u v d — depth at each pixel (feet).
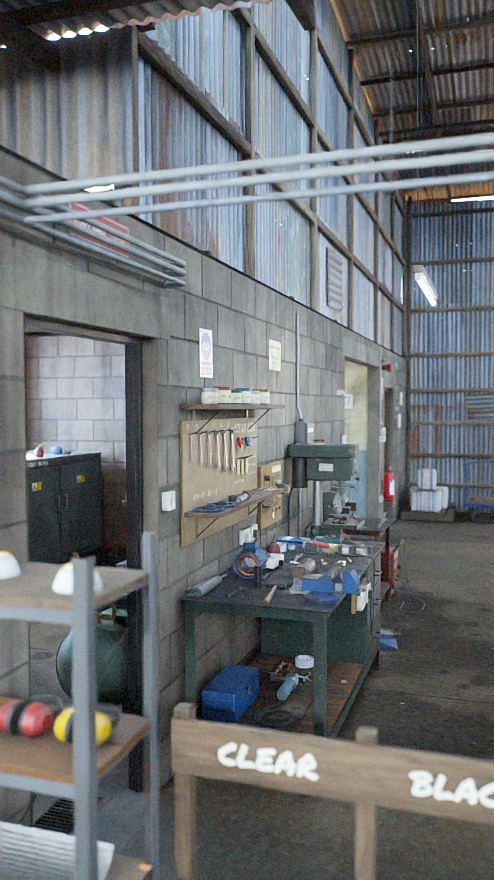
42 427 27.786
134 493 11.171
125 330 10.147
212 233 13.966
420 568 26.971
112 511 27.006
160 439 11.296
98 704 6.504
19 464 7.933
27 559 8.114
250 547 13.161
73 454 25.160
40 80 10.583
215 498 13.362
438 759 5.656
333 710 12.626
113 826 10.447
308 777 5.987
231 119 14.840
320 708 11.259
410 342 41.714
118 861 6.685
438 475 41.700
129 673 11.372
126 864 6.641
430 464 41.849
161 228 11.850
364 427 32.701
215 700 12.189
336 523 17.433
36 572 6.515
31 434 27.951
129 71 10.109
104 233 9.569
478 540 32.537
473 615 20.911
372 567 15.426
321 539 16.574
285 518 18.055
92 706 5.553
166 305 11.394
